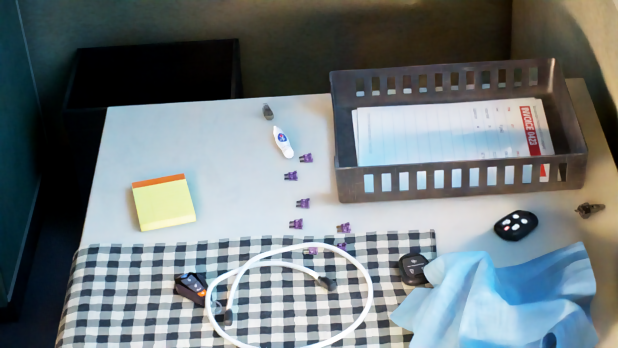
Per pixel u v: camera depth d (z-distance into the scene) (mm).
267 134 1955
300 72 3008
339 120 1966
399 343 1567
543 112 1941
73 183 3165
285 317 1617
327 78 3019
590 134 1901
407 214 1774
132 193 1854
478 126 1922
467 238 1723
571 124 1852
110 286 1684
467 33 2955
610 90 1937
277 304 1638
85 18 2918
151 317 1633
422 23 2938
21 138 2845
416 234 1735
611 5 1895
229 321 1604
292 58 2986
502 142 1884
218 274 1693
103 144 1961
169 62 2944
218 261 1715
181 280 1669
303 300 1641
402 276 1651
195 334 1603
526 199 1784
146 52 2928
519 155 1855
